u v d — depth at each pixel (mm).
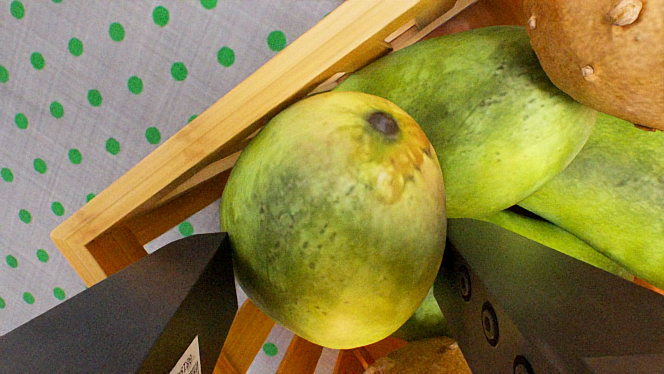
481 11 190
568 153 131
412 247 87
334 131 87
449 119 133
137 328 73
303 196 86
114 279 93
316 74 100
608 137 153
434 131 136
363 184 83
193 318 87
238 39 228
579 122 126
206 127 110
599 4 82
